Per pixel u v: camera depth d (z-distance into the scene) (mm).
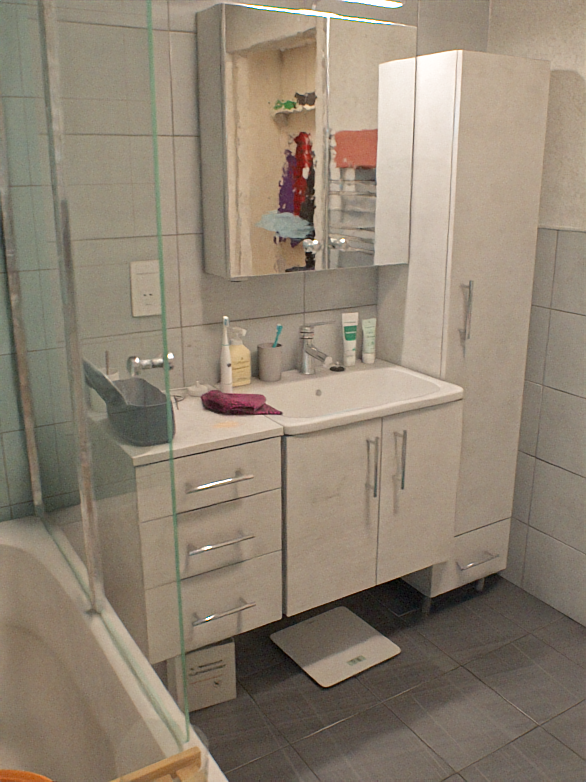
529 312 2283
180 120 1888
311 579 1947
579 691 2088
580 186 2146
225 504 1744
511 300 2226
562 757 1849
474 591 2596
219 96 1798
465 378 2205
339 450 1886
